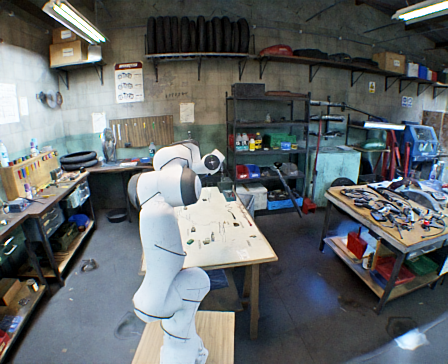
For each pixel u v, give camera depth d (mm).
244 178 3276
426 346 1216
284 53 3092
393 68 3395
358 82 3792
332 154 3424
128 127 3426
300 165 3850
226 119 3495
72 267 2284
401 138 3963
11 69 1929
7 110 1927
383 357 1231
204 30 2653
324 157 3416
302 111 3806
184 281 668
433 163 3975
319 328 1571
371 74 3778
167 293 604
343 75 3709
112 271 2277
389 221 1677
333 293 1911
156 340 831
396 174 4177
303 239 2820
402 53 3706
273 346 1465
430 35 3606
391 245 1508
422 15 1498
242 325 1668
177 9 3015
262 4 3163
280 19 3279
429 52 3826
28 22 2060
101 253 2574
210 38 2726
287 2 3198
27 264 2018
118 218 3279
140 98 3337
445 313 1434
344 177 3504
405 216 1731
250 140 3182
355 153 3491
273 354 1401
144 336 846
